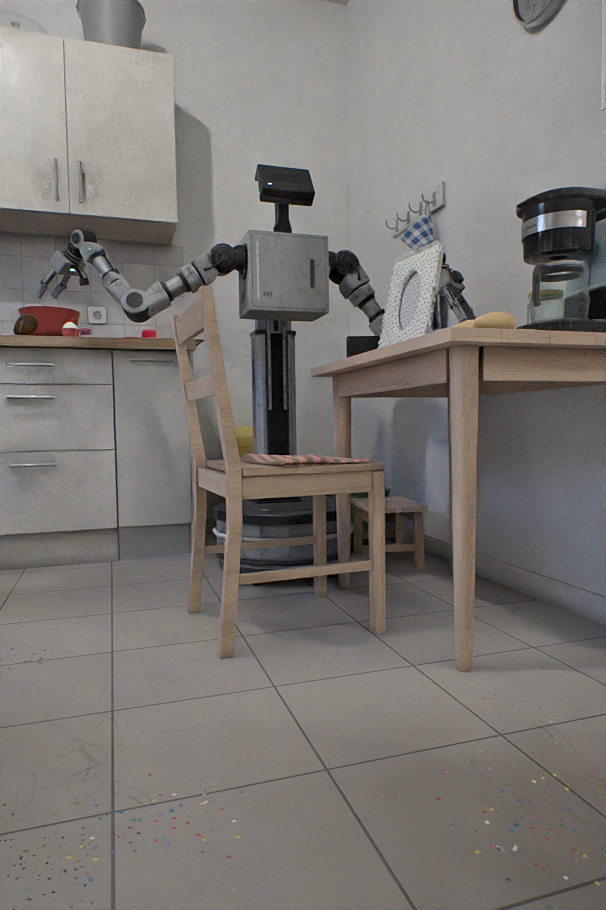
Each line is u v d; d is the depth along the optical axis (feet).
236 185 10.190
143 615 5.887
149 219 8.694
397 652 4.836
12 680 4.413
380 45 9.396
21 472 7.665
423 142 8.240
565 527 5.888
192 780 3.132
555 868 2.477
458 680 4.294
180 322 5.519
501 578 6.818
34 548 7.958
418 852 2.581
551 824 2.747
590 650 4.815
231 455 4.691
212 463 5.682
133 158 8.586
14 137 8.116
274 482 4.851
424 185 8.253
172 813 2.867
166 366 8.140
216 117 10.032
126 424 8.022
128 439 8.040
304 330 10.684
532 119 6.146
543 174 6.019
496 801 2.919
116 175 8.529
